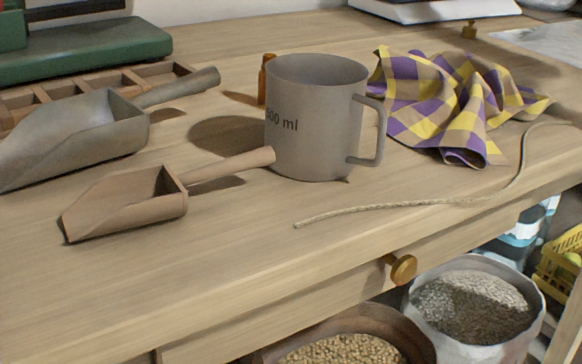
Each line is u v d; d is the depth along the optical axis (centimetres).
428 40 92.5
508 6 115.4
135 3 88.8
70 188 46.6
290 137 47.4
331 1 110.8
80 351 32.4
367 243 43.6
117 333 33.4
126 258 38.9
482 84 60.7
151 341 35.4
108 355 33.8
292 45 85.3
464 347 100.9
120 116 53.1
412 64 62.7
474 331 109.5
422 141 56.1
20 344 31.3
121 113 52.7
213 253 39.9
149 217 40.4
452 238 60.3
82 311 34.1
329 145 47.4
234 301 38.1
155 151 53.0
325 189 48.3
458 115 54.9
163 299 35.5
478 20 109.4
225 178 49.2
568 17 122.3
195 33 89.4
